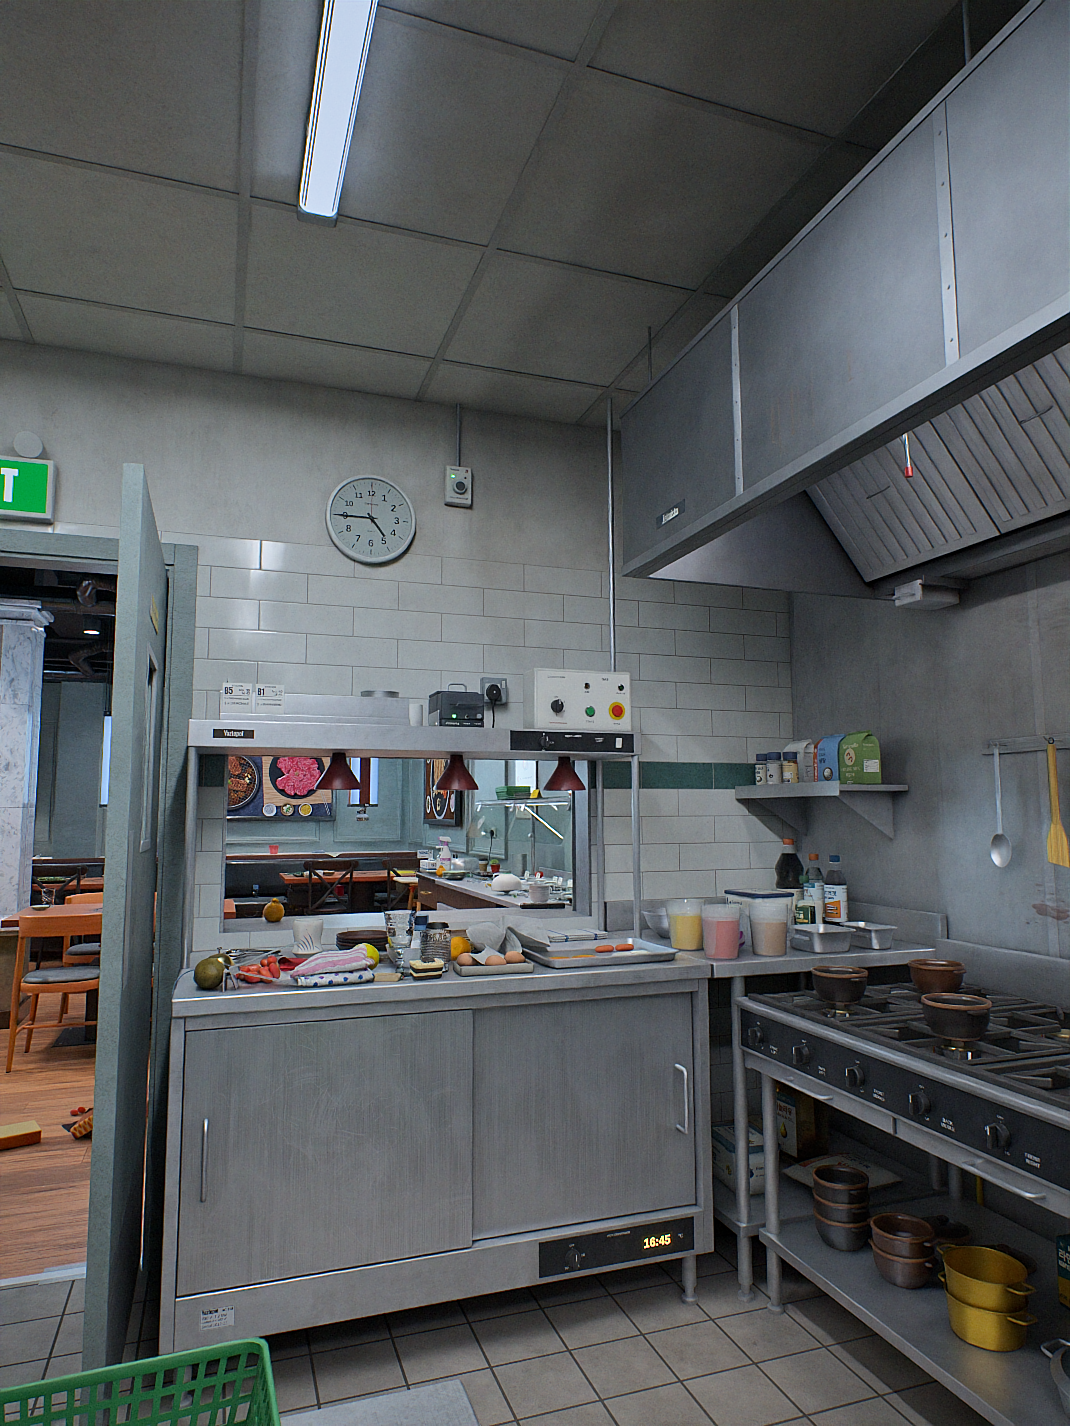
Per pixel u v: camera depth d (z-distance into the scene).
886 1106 1.920
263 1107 2.091
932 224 1.502
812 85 1.791
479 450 3.212
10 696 5.780
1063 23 1.273
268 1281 2.063
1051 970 2.346
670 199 2.122
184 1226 2.012
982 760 2.648
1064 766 2.390
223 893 2.783
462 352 2.823
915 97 1.822
